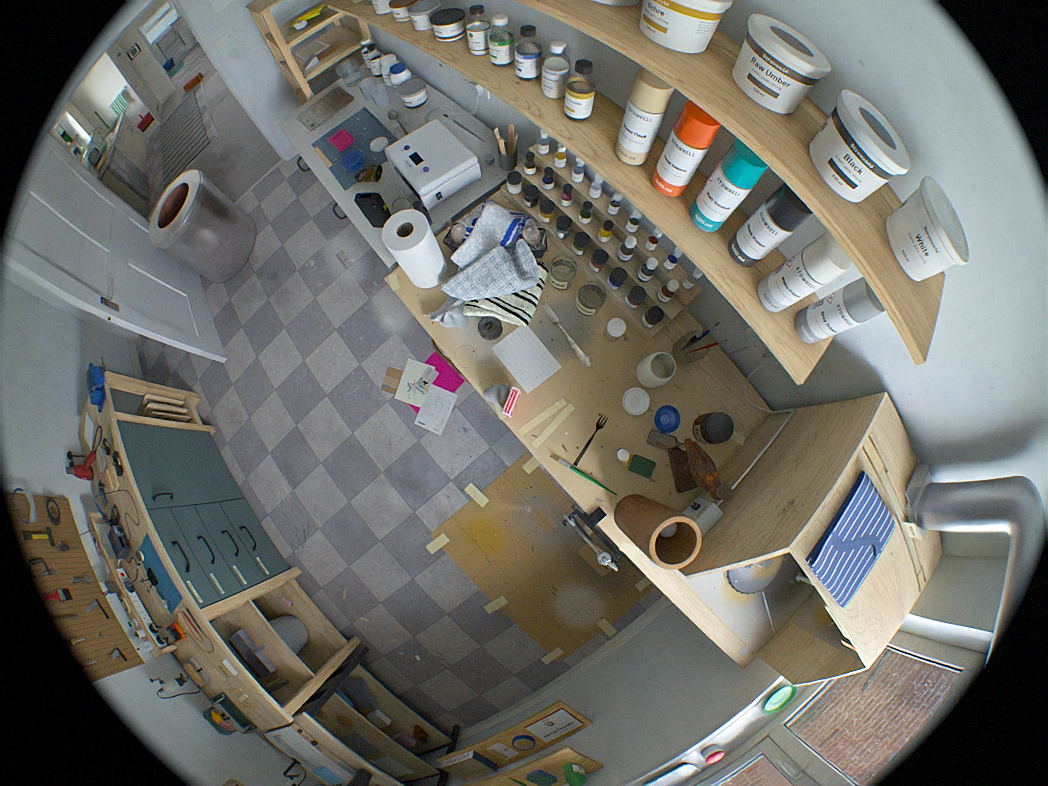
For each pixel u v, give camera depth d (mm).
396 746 1078
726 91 339
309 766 669
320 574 1685
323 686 1377
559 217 974
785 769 351
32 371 488
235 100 2375
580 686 1421
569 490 951
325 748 782
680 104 567
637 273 947
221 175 2172
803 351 590
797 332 594
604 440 974
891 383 540
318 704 973
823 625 702
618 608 1675
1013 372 192
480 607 1678
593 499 946
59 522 402
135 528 847
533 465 1811
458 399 1871
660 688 1076
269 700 758
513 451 1827
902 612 436
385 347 1916
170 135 2362
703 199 570
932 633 326
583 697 1319
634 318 993
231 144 2238
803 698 637
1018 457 176
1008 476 194
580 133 667
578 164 889
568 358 1013
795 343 593
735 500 767
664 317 966
